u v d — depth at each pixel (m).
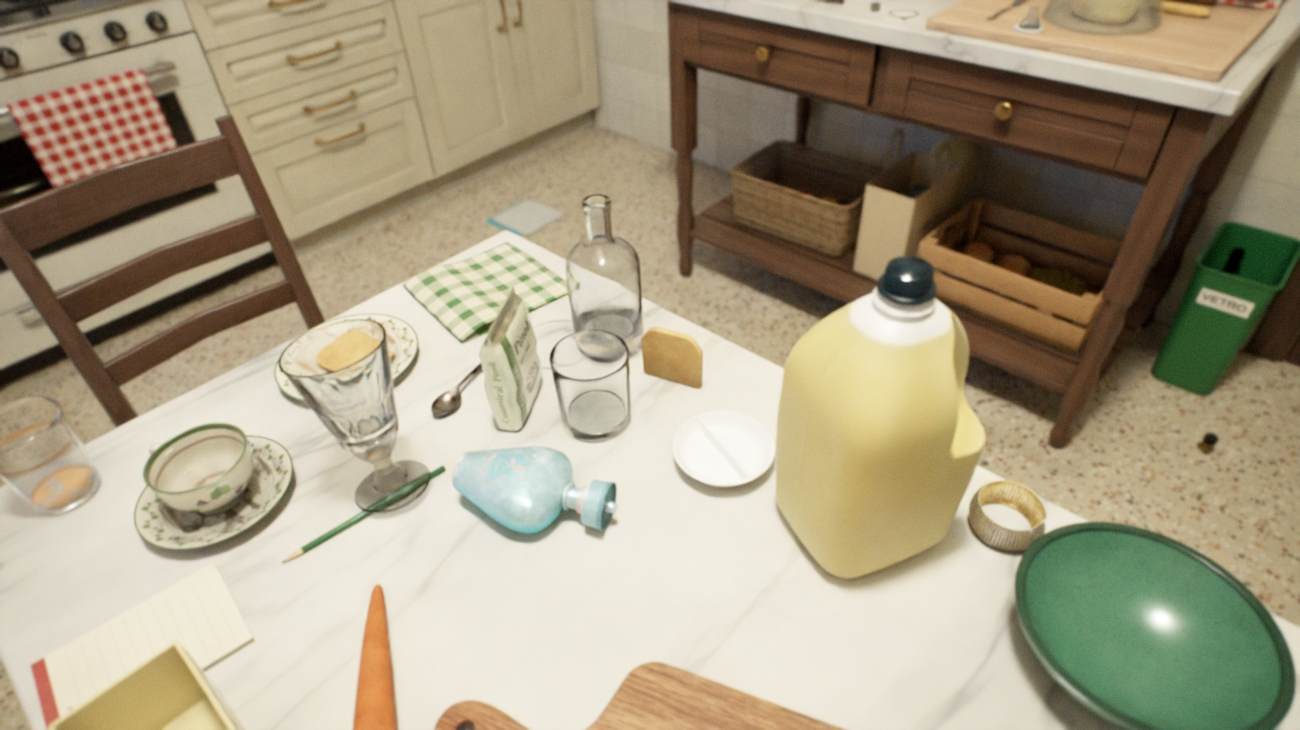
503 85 2.849
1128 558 0.619
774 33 1.727
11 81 1.809
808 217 2.174
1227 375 1.949
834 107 2.502
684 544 0.688
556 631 0.627
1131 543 0.618
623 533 0.700
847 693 0.577
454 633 0.630
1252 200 1.844
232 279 2.470
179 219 2.208
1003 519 0.694
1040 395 1.922
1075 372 1.658
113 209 1.128
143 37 1.968
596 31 3.074
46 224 1.065
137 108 1.961
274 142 2.321
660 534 0.698
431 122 2.690
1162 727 0.513
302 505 0.743
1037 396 1.920
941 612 0.625
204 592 0.664
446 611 0.646
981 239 2.109
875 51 1.589
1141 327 2.107
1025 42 1.379
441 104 2.697
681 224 2.278
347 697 0.591
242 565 0.691
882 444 0.530
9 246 1.031
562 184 2.932
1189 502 1.647
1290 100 1.703
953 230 2.030
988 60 1.419
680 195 2.224
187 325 1.249
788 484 0.648
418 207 2.840
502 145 2.961
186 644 0.626
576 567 0.674
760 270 2.415
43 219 1.060
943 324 0.533
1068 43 1.334
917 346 0.524
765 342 2.134
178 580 0.682
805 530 0.646
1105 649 0.590
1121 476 1.711
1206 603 0.587
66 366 2.190
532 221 2.710
